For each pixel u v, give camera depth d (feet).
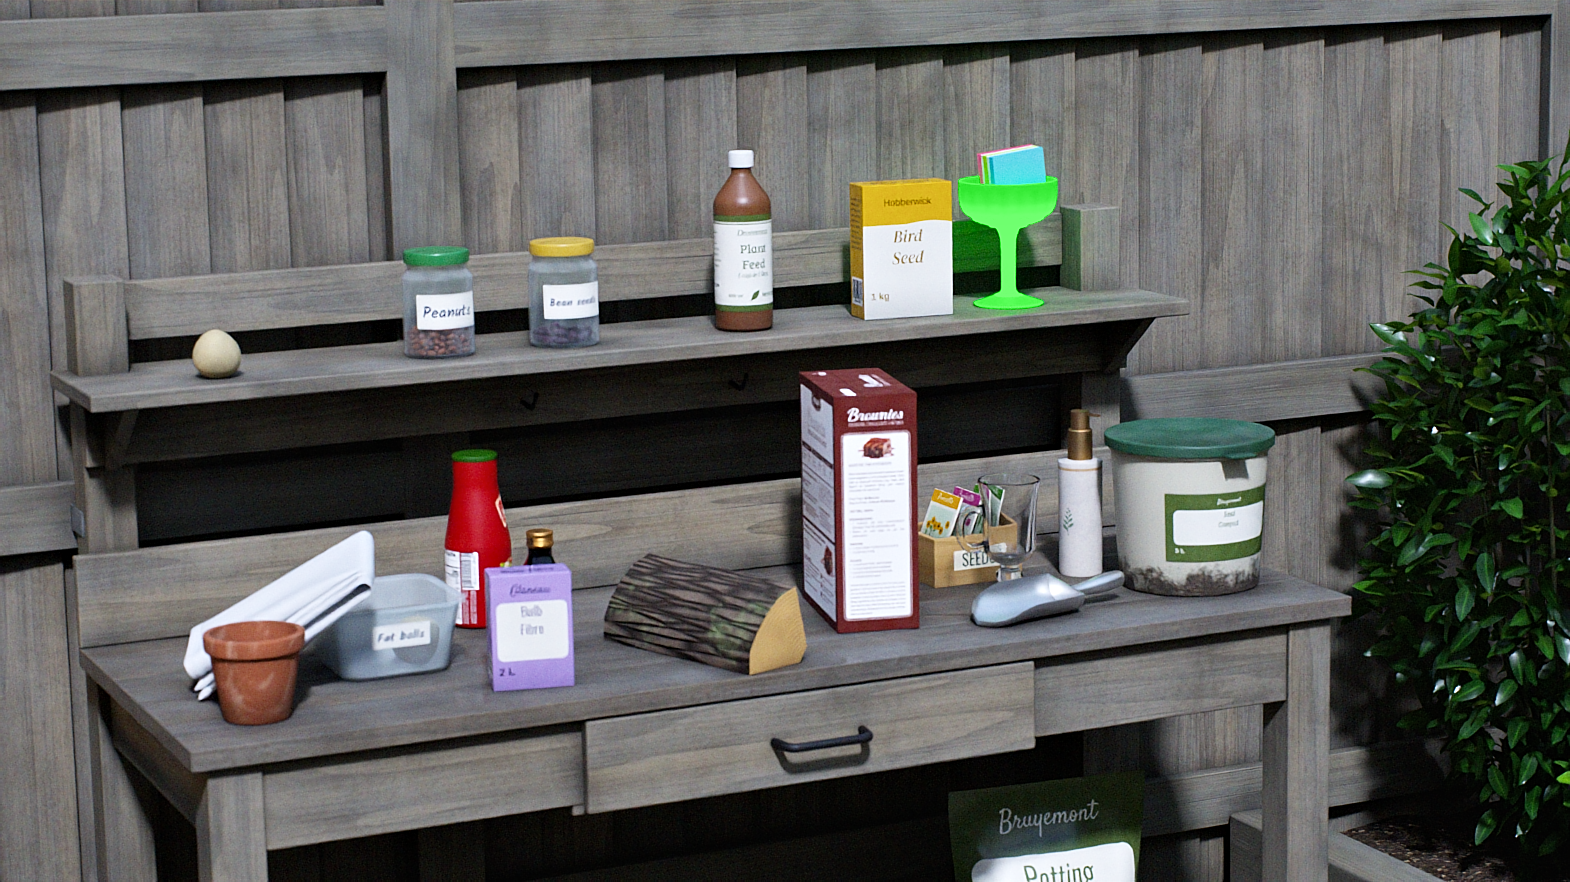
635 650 12.496
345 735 11.442
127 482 12.719
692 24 13.706
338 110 13.211
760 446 14.135
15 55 12.558
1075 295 14.258
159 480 13.048
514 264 13.425
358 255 13.332
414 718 11.584
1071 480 13.516
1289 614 13.034
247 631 11.732
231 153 13.068
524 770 11.817
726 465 14.081
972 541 13.465
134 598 12.740
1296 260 15.243
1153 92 14.801
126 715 12.583
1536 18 15.600
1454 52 15.453
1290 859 13.275
